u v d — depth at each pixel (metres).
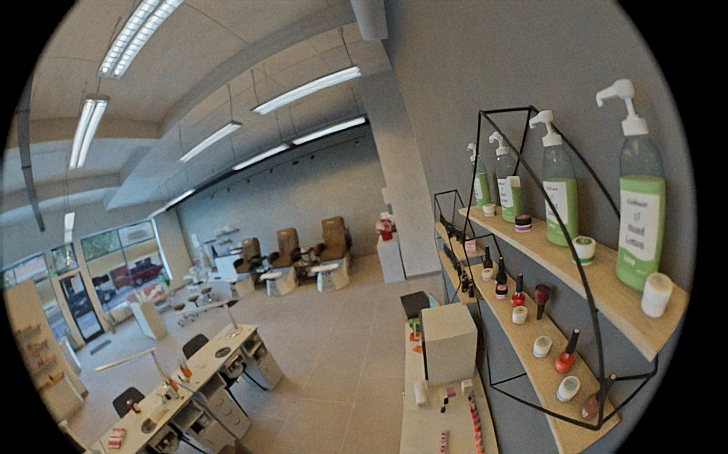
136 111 2.077
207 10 1.168
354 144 5.500
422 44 0.749
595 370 0.126
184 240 7.878
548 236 0.249
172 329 3.635
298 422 1.440
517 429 0.336
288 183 6.151
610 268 0.116
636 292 0.061
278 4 1.516
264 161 5.649
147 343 2.968
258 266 5.818
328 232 5.403
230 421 1.202
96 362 1.806
